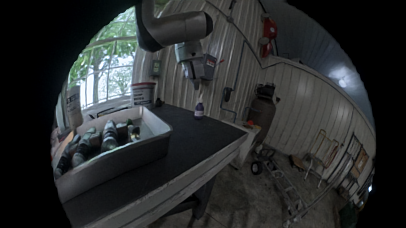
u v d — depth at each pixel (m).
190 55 0.179
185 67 0.220
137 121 0.260
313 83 1.131
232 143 0.242
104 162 0.063
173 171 0.132
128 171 0.105
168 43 0.105
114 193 0.067
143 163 0.121
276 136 2.470
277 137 2.458
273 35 0.890
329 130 1.221
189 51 0.168
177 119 0.333
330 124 1.151
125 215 0.059
